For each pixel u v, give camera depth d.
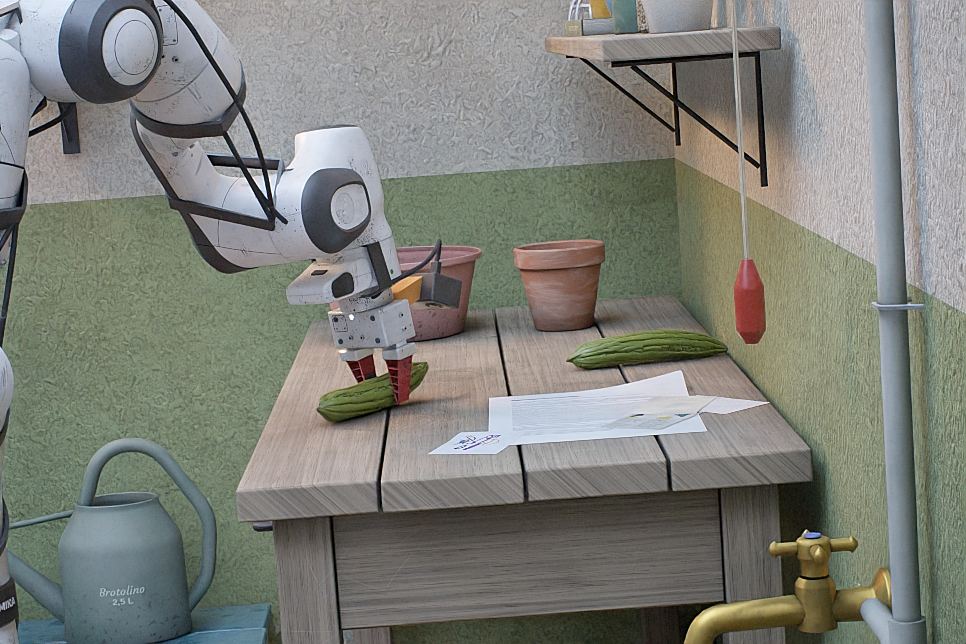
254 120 3.206
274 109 3.205
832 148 1.888
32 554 3.284
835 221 1.900
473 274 3.241
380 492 2.089
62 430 3.261
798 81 2.044
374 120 3.209
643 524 2.080
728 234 2.654
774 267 2.288
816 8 1.917
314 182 2.265
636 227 3.236
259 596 3.298
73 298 3.235
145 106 2.111
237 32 3.189
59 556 3.111
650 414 2.263
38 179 3.212
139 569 3.076
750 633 2.091
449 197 3.225
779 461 2.036
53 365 3.248
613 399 2.370
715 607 1.755
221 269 2.338
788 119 2.121
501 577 2.085
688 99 2.985
